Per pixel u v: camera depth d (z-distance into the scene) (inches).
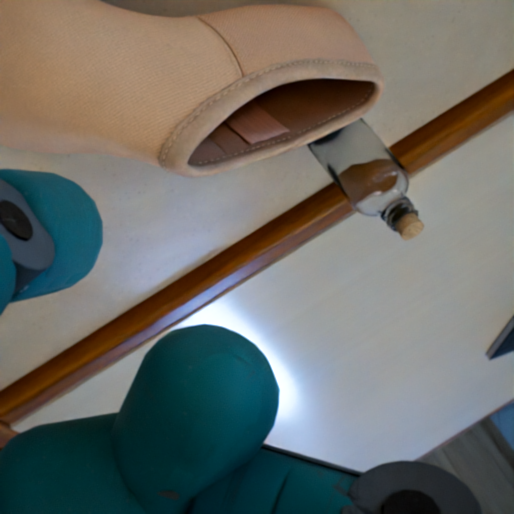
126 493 4.60
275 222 20.49
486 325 33.00
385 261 23.94
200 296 20.44
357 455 38.80
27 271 4.44
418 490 4.26
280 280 21.77
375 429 36.86
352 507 4.20
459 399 39.82
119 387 22.09
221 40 12.31
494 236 26.38
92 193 16.26
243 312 22.16
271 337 24.21
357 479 4.38
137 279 19.36
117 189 16.53
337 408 32.08
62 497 4.57
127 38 11.77
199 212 18.48
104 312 19.78
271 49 12.53
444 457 147.66
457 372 36.12
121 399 22.69
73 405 21.63
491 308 31.68
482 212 24.54
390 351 29.97
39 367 20.61
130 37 11.81
